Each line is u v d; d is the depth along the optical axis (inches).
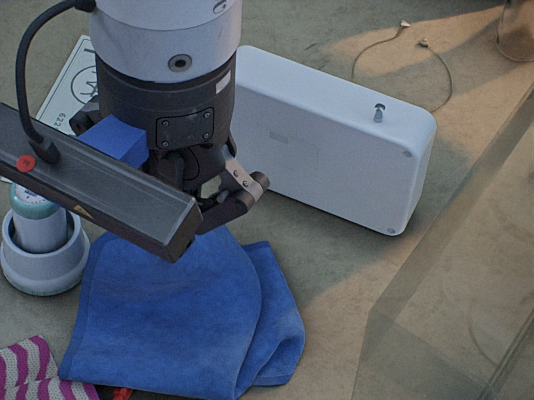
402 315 34.22
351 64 39.78
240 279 33.23
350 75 39.50
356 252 35.42
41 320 33.63
